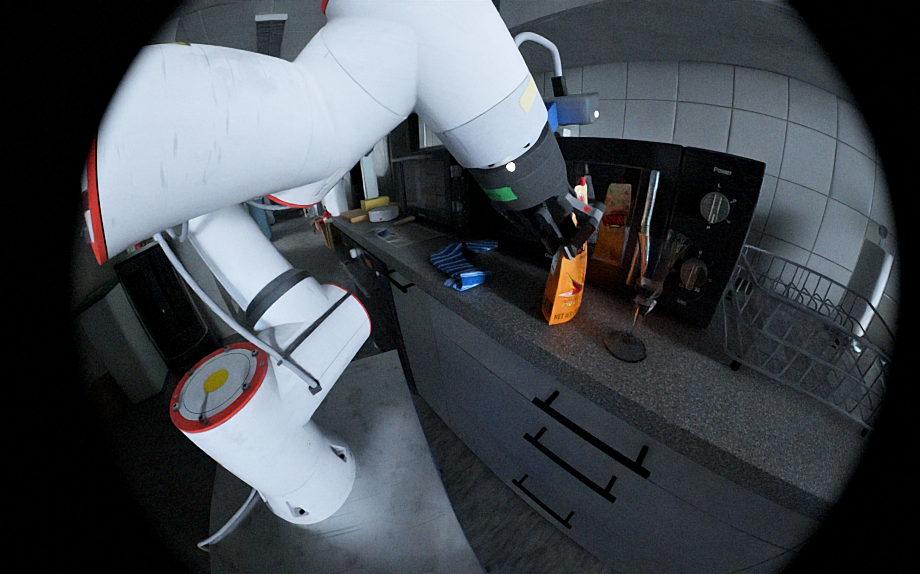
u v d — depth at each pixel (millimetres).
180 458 585
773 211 374
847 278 237
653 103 501
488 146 139
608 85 564
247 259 223
